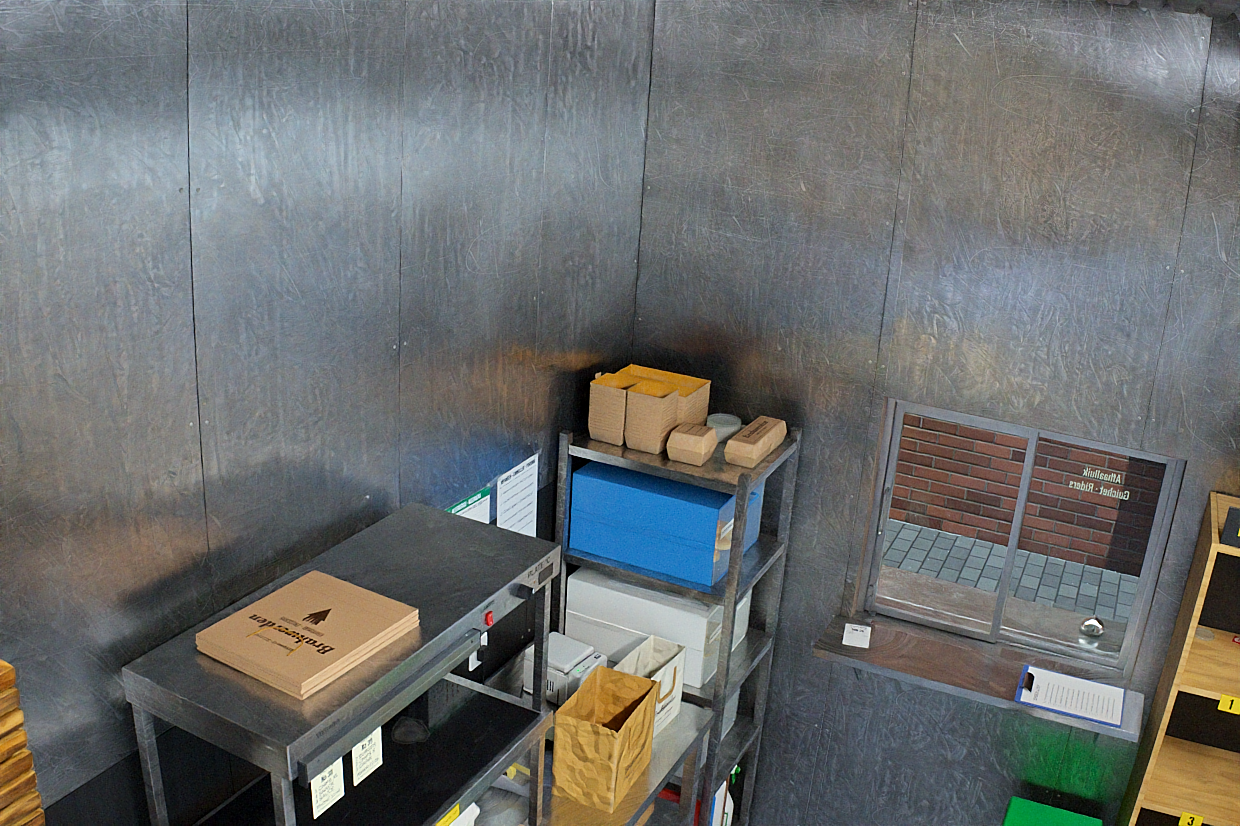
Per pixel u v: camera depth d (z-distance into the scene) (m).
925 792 3.656
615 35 3.179
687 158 3.452
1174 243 2.877
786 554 3.659
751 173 3.374
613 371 3.621
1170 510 3.120
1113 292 2.987
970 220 3.118
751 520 3.600
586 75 3.078
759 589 3.738
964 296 3.183
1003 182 3.047
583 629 3.526
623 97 3.303
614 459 3.265
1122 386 3.041
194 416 2.025
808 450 3.530
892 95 3.121
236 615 2.047
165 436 1.968
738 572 3.185
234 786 2.312
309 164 2.167
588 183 3.218
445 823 2.268
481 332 2.869
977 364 3.218
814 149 3.267
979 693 3.221
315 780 1.814
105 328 1.795
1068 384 3.111
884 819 3.755
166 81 1.798
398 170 2.426
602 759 2.780
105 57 1.673
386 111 2.345
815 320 3.407
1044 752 3.426
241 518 2.194
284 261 2.163
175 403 1.975
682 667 3.205
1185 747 3.151
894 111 3.131
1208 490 2.999
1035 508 6.450
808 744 3.812
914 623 3.599
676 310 3.606
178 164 1.865
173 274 1.910
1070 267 3.024
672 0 3.333
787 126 3.284
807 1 3.154
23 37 1.527
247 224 2.050
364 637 2.015
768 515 3.652
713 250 3.495
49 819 1.848
